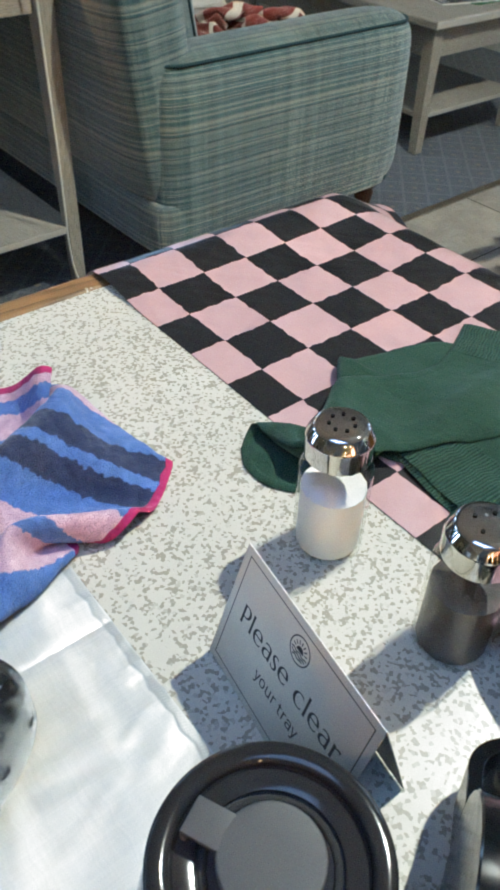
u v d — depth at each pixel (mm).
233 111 1774
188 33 1784
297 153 1972
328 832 241
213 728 343
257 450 476
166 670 364
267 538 428
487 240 2338
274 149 1916
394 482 463
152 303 605
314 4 2932
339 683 292
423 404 507
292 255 670
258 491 455
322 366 550
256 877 223
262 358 555
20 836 306
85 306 601
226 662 360
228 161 1843
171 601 394
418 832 312
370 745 280
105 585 401
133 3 1519
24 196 2041
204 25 2049
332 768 251
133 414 505
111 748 334
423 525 437
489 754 308
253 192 1948
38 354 552
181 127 1713
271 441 485
